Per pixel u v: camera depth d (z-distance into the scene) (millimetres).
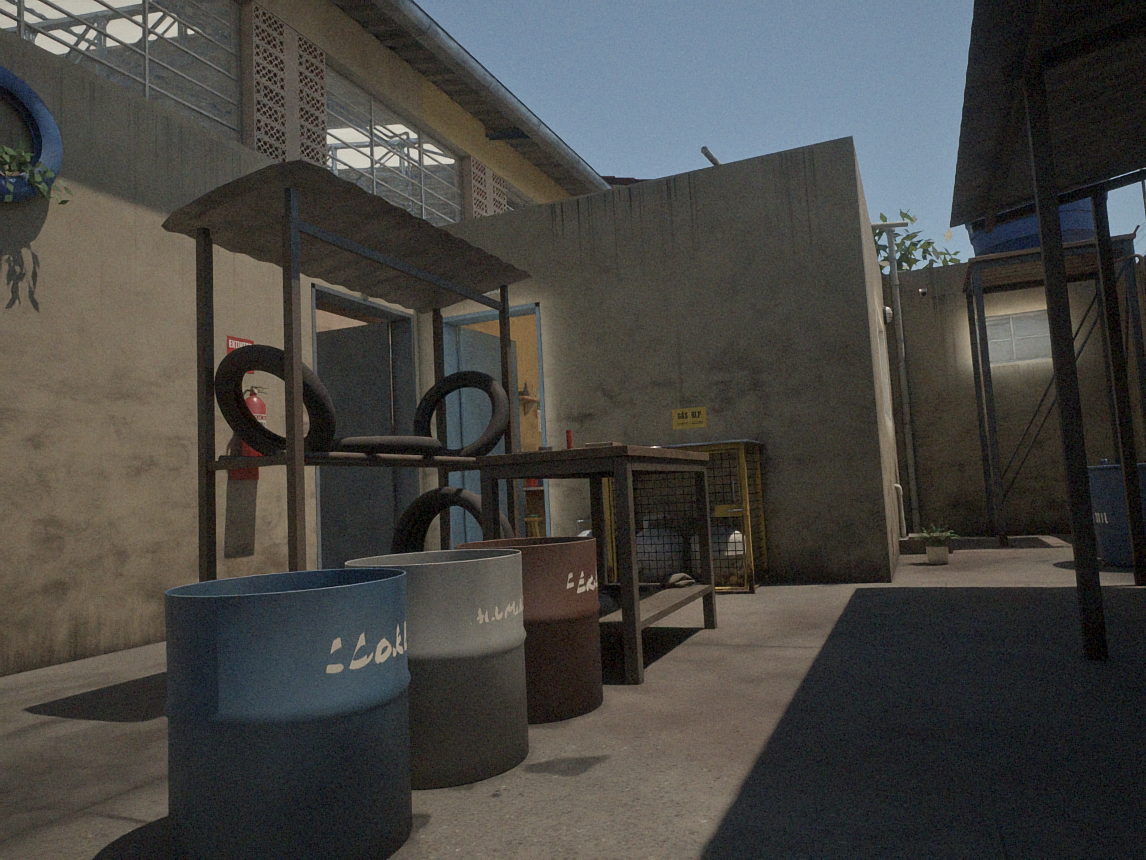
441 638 1778
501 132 7574
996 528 7910
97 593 3706
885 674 2552
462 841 1471
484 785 1753
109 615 3751
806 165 5123
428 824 1557
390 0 5350
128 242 4010
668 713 2239
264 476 4708
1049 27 2476
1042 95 2758
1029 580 4548
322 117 5473
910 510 8244
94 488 3736
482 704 1803
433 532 6126
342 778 1356
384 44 6218
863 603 4031
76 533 3639
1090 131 3663
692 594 3251
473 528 6290
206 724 1319
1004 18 2575
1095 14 2648
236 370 2661
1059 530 7688
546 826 1518
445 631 1782
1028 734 1899
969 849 1334
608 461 2675
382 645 1448
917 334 8319
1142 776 1607
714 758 1848
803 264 5093
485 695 1810
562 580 2267
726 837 1429
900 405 8345
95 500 3736
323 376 6486
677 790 1664
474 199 7371
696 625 3646
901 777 1670
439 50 5971
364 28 5995
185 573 4153
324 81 5525
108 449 3817
